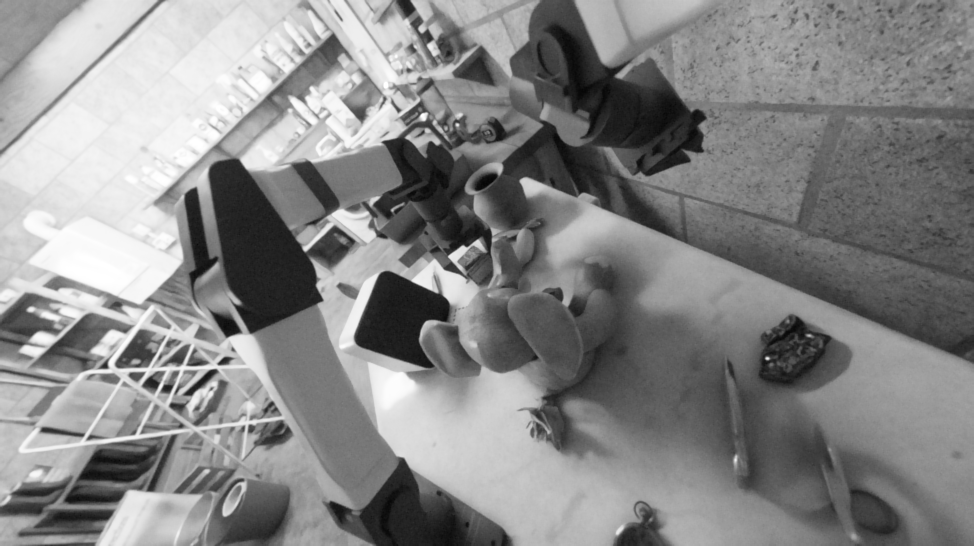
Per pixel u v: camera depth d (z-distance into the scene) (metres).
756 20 0.355
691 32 0.419
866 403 0.249
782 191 0.482
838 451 0.242
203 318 3.486
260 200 0.230
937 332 0.451
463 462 0.407
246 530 1.518
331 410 0.268
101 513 2.463
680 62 0.461
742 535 0.244
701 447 0.288
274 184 0.254
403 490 0.301
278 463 1.964
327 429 0.262
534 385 0.416
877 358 0.260
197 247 0.238
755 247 0.612
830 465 0.208
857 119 0.348
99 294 2.954
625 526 0.277
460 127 0.924
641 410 0.331
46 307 2.827
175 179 2.649
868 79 0.318
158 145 2.622
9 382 2.652
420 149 0.480
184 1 2.299
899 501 0.215
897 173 0.355
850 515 0.199
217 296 0.220
